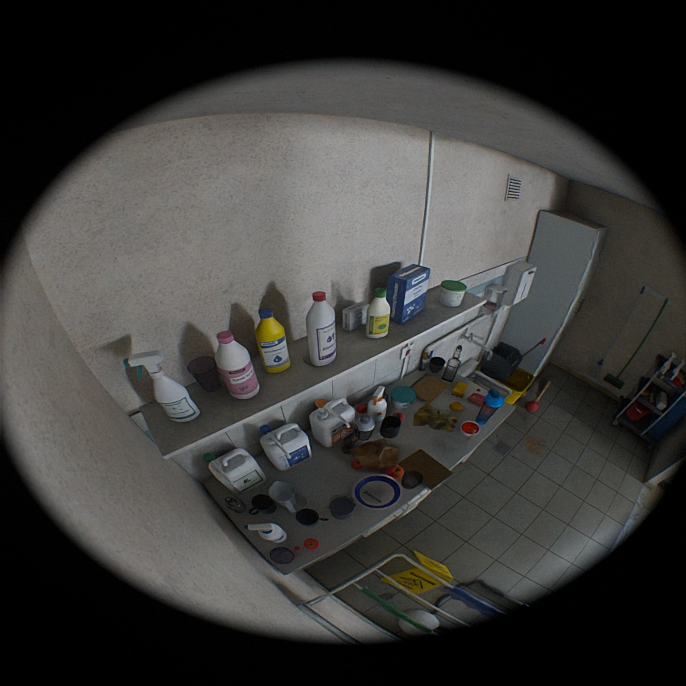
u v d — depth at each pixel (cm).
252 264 78.1
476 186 115.2
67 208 36.9
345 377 139.3
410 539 164.8
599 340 252.2
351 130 65.2
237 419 77.3
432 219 111.7
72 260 45.0
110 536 21.0
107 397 65.2
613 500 160.8
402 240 109.0
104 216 44.5
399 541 163.8
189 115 37.2
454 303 125.5
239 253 73.5
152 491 50.2
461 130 68.6
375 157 76.8
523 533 156.8
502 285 196.5
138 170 42.5
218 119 43.9
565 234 169.4
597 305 238.1
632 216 159.8
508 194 134.1
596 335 253.0
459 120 52.2
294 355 99.5
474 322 193.5
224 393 85.0
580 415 246.7
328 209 81.1
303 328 105.6
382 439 141.9
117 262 53.4
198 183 53.9
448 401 162.3
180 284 68.0
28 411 21.8
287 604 50.9
